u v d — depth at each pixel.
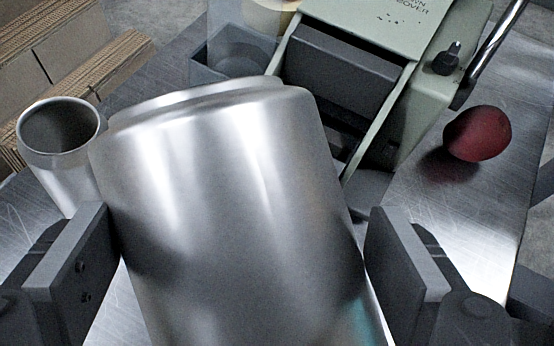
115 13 1.761
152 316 0.108
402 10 0.406
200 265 0.097
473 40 0.438
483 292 0.465
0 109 0.962
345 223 0.115
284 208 0.100
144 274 0.105
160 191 0.097
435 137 0.577
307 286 0.101
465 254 0.487
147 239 0.101
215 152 0.095
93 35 1.115
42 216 0.444
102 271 0.107
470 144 0.515
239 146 0.097
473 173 0.553
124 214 0.104
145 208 0.099
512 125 0.609
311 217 0.104
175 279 0.099
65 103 0.337
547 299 1.117
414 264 0.093
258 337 0.098
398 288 0.098
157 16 1.786
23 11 1.161
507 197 0.539
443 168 0.550
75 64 1.101
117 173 0.101
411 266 0.093
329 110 0.440
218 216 0.096
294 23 0.392
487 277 0.476
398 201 0.514
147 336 0.396
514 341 0.080
